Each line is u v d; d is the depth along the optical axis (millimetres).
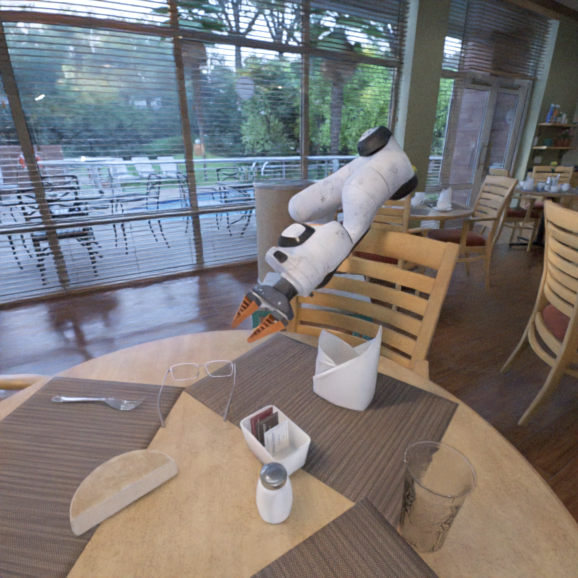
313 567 393
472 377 1887
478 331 2361
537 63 4908
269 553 408
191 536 426
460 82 4462
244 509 459
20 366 2014
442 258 830
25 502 466
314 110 14249
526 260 3861
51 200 3072
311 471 512
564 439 1476
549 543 413
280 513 430
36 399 663
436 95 4110
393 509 456
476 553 405
